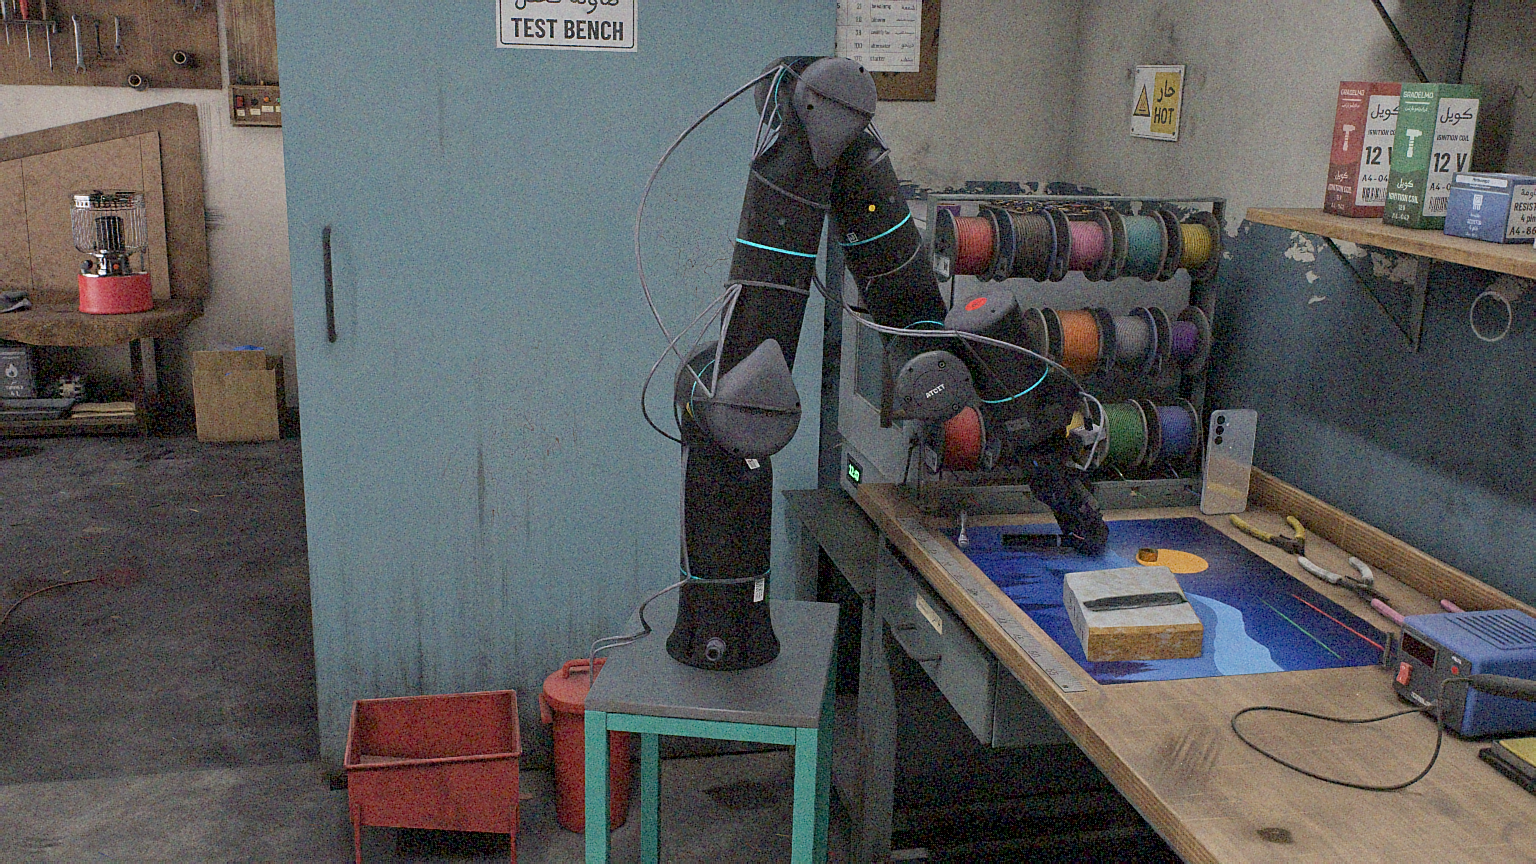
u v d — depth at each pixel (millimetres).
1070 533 2017
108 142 5484
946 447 2097
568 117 2604
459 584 2796
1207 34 2342
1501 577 1714
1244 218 2249
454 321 2657
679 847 2678
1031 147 2871
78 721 3105
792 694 1792
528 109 2584
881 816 2326
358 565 2740
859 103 1661
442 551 2770
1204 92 2357
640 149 2648
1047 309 2135
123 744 3009
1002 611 1714
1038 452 1833
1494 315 1713
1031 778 2636
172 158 5555
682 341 2765
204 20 5452
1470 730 1402
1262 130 2192
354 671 2796
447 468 2728
